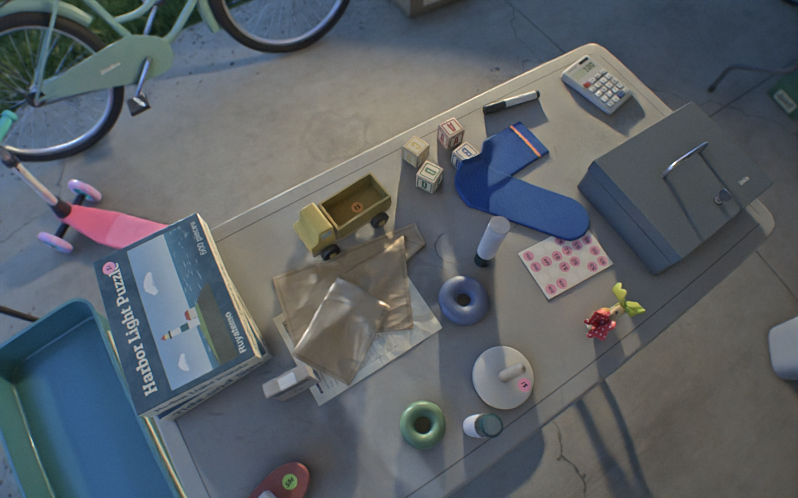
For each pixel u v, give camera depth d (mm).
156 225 1534
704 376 1425
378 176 852
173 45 2001
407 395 686
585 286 769
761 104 1961
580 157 883
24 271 1514
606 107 924
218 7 1620
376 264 764
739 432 1347
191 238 690
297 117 1829
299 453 647
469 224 813
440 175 812
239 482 626
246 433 656
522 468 1303
